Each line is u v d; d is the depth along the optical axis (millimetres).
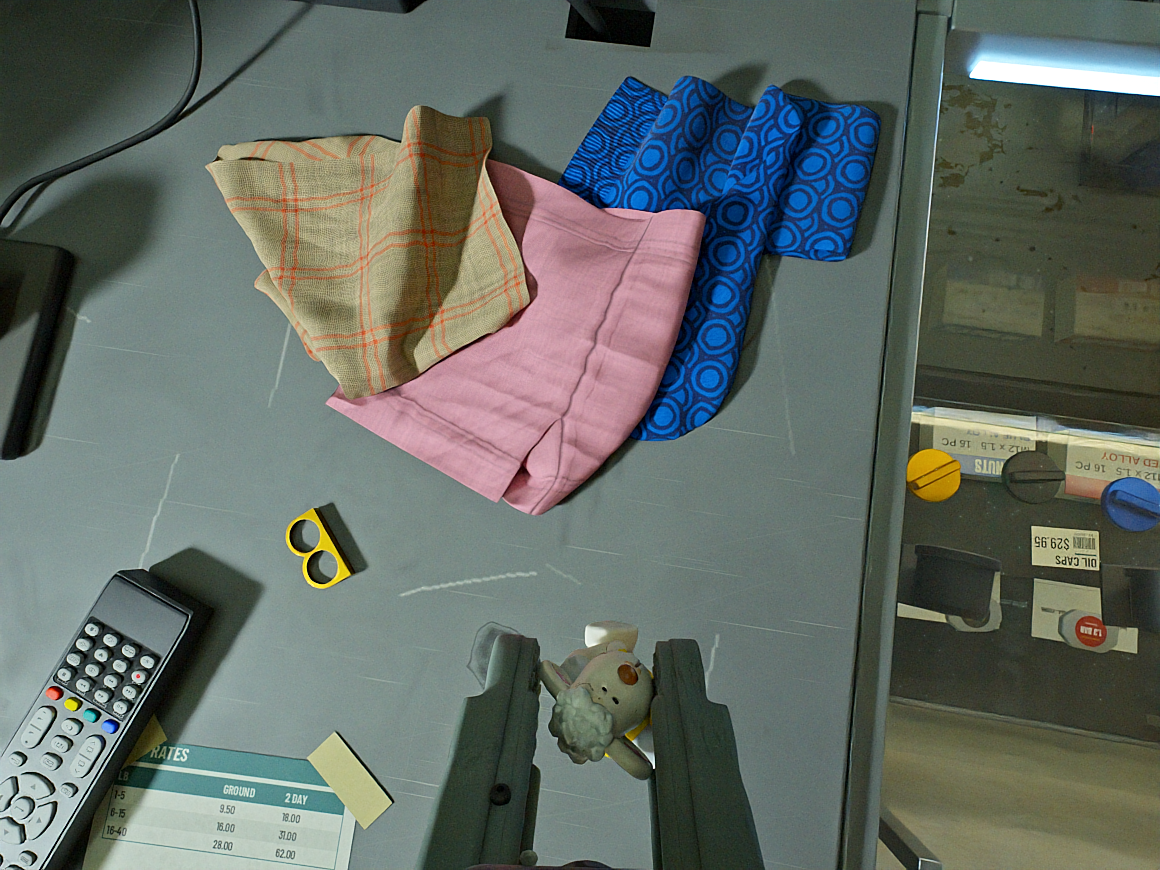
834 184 358
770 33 383
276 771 334
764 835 321
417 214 346
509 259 353
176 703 341
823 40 381
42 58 399
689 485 347
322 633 343
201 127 389
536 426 339
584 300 335
